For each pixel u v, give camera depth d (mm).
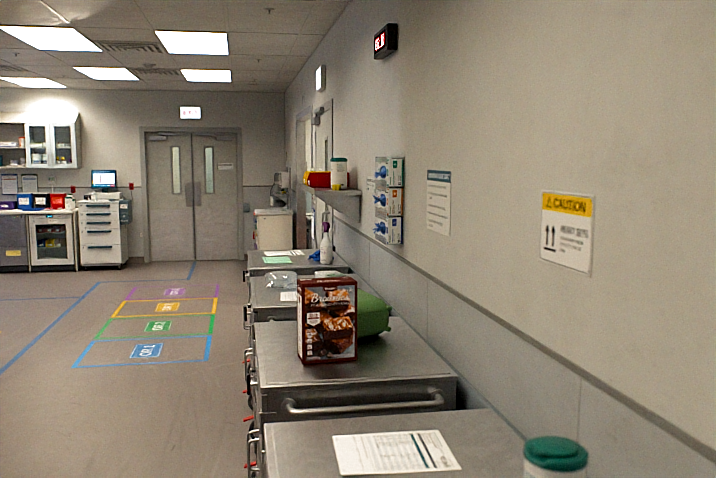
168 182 10455
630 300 1287
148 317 6934
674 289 1155
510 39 1824
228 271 9707
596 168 1399
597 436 1416
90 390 4774
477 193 2101
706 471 1083
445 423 1745
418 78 2756
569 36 1501
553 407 1614
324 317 2237
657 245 1200
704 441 1088
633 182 1269
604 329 1381
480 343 2100
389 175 3011
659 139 1188
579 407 1489
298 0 4322
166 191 10466
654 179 1204
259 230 8722
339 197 4127
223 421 4217
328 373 2146
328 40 5418
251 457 3713
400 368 2197
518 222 1796
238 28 5290
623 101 1296
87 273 9537
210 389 4796
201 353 5671
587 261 1439
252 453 3763
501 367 1933
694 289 1104
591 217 1419
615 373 1344
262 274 4185
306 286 2208
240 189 10589
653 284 1214
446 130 2400
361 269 4146
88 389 4795
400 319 2872
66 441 3921
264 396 2041
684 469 1137
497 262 1949
